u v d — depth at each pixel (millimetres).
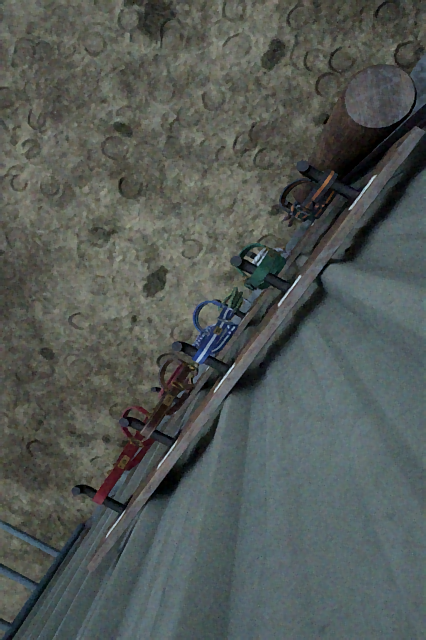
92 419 2636
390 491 243
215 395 847
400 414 297
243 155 2230
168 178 2295
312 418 448
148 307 2452
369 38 2060
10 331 2576
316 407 459
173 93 2206
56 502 2787
